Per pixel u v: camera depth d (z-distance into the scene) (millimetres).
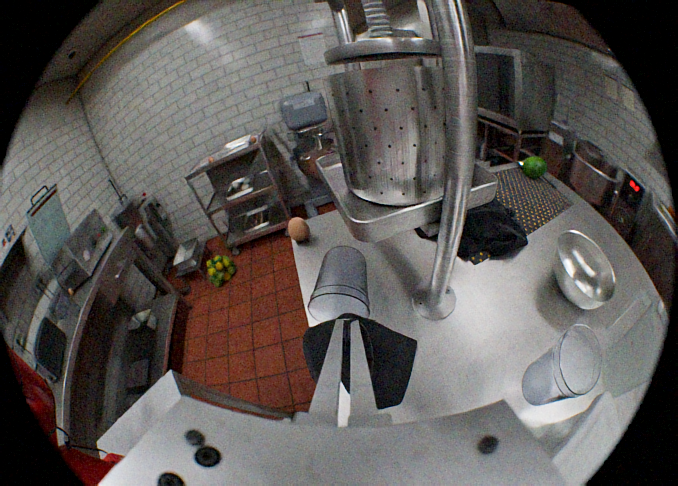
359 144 202
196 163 1527
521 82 886
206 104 1361
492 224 348
